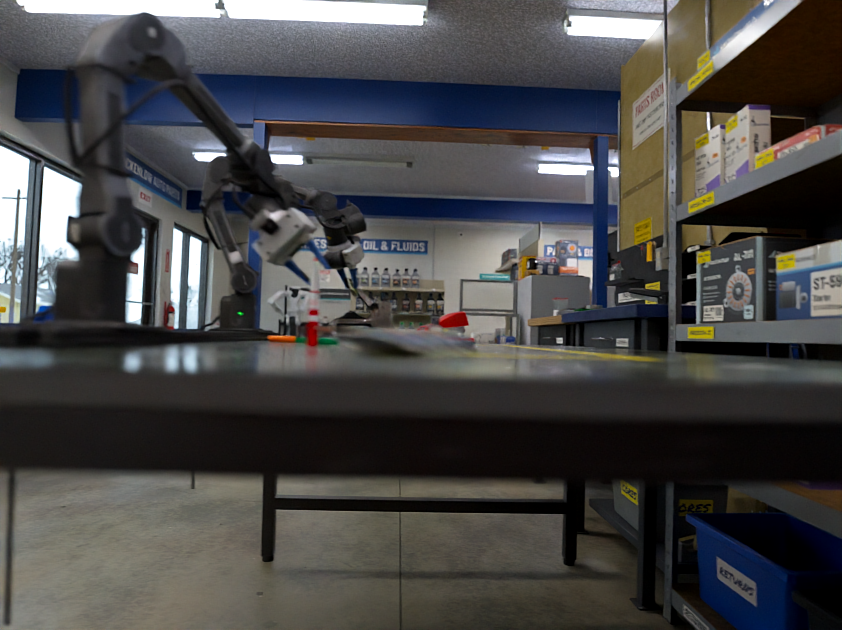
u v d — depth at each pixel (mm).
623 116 3128
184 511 2333
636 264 2835
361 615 1509
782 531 1473
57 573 1695
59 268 693
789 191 1317
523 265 4788
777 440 326
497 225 9611
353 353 624
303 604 1561
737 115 1364
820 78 1426
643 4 3160
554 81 4165
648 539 1592
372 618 1495
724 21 2133
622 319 1770
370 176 6830
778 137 2211
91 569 1735
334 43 3699
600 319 1862
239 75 4182
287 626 1439
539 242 6915
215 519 2247
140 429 314
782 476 325
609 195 4349
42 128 4443
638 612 1559
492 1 3184
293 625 1445
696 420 325
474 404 311
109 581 1657
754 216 1581
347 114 4201
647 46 2827
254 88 4182
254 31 3567
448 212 7656
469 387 311
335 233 1441
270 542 1847
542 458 321
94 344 616
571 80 4139
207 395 306
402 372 326
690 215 1463
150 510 2329
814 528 1373
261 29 3542
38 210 4558
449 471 319
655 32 2737
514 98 4254
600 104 4277
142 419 314
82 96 709
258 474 315
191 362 367
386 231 9655
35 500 2401
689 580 1776
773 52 1309
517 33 3516
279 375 308
